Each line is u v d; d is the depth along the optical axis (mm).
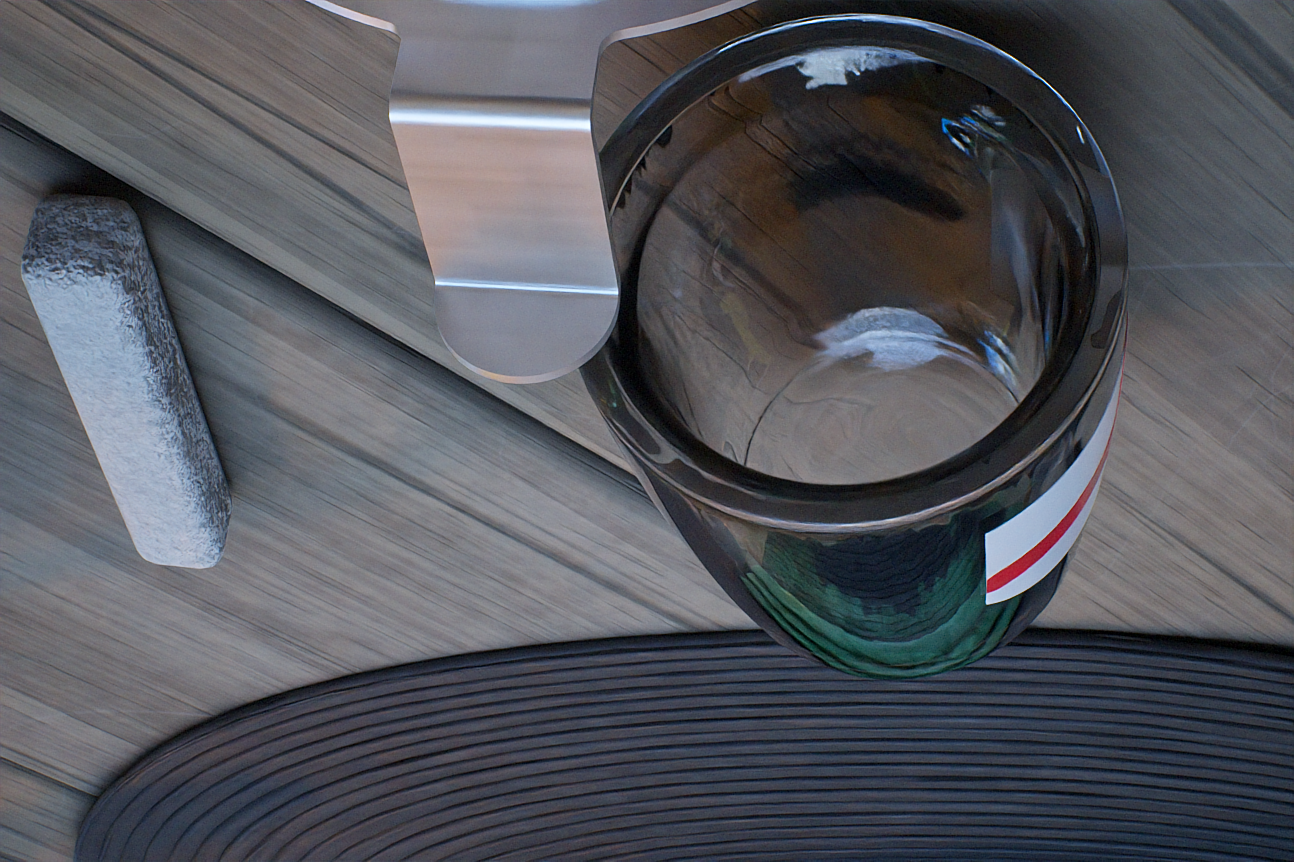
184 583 381
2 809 488
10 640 409
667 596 365
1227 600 347
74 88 271
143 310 293
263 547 366
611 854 453
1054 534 247
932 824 422
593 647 380
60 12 259
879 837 430
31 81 271
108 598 389
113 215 285
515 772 426
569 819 441
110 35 262
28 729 445
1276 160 258
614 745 411
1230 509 324
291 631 392
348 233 291
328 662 401
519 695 397
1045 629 362
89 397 305
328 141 275
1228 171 261
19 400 335
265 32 259
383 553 363
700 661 378
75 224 284
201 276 302
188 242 299
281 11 256
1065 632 360
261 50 262
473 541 356
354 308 305
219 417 333
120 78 269
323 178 281
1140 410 305
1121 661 362
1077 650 360
